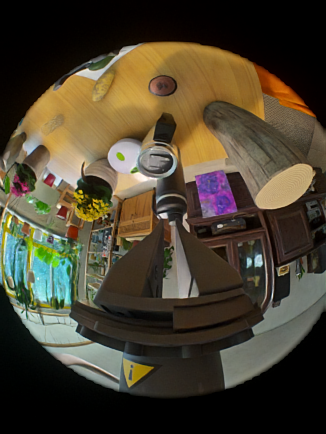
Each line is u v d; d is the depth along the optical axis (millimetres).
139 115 206
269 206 118
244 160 106
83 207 280
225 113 122
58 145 199
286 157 52
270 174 71
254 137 82
